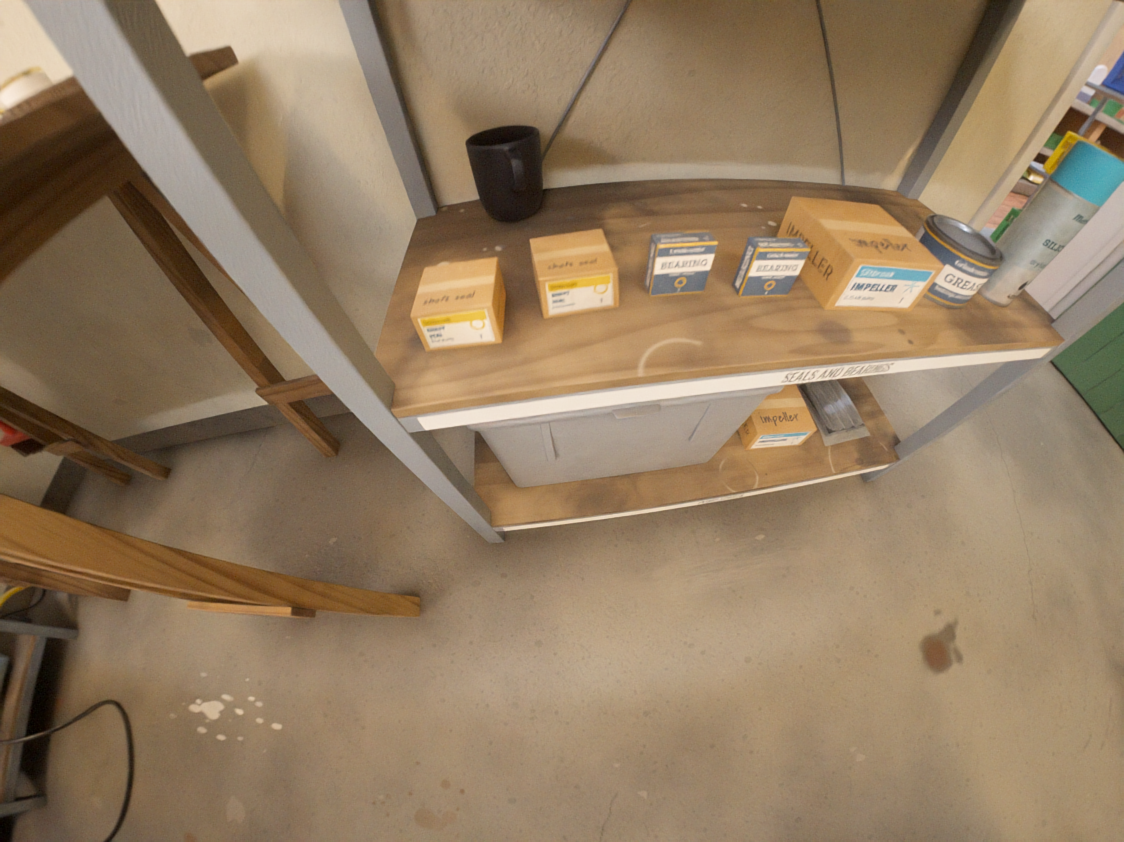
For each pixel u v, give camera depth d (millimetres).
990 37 205
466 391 277
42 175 147
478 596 638
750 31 286
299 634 613
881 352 262
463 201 476
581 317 309
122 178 221
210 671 569
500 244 391
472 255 384
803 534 628
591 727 504
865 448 582
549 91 356
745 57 314
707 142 416
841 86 326
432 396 278
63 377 581
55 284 395
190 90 86
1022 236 227
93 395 661
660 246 269
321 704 541
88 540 183
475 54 310
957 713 398
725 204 412
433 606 633
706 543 646
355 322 648
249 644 602
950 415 441
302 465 831
